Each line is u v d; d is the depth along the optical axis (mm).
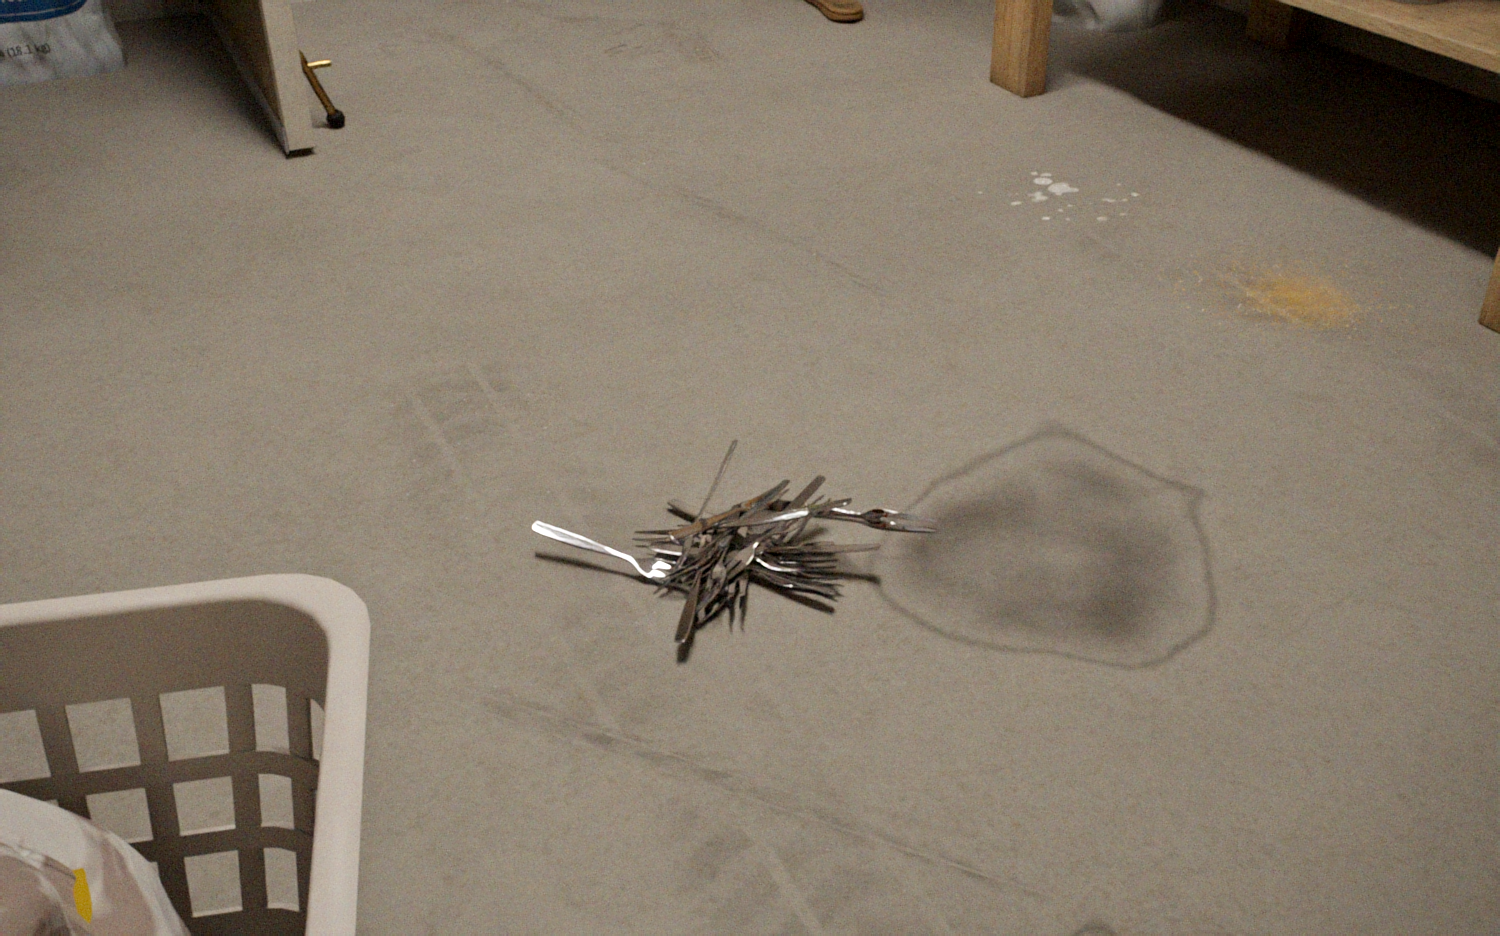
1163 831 907
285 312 1538
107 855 643
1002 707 1005
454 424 1338
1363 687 1018
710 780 949
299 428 1335
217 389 1399
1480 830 905
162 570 1151
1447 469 1254
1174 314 1510
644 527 1194
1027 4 2034
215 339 1487
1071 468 1262
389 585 1131
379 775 956
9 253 1676
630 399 1373
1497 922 845
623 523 1199
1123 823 913
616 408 1359
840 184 1825
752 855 894
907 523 1194
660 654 1057
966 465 1268
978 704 1008
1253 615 1087
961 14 2472
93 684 702
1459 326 1479
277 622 698
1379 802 926
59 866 627
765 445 1300
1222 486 1235
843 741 978
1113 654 1051
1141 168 1860
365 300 1560
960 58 2263
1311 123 1994
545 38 2381
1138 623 1081
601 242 1682
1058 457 1277
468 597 1117
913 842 902
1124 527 1186
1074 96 2102
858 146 1939
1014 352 1443
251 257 1658
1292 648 1055
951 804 928
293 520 1208
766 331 1488
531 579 1136
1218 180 1822
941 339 1468
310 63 1967
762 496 1207
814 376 1406
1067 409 1348
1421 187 1795
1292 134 1959
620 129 2006
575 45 2346
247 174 1879
